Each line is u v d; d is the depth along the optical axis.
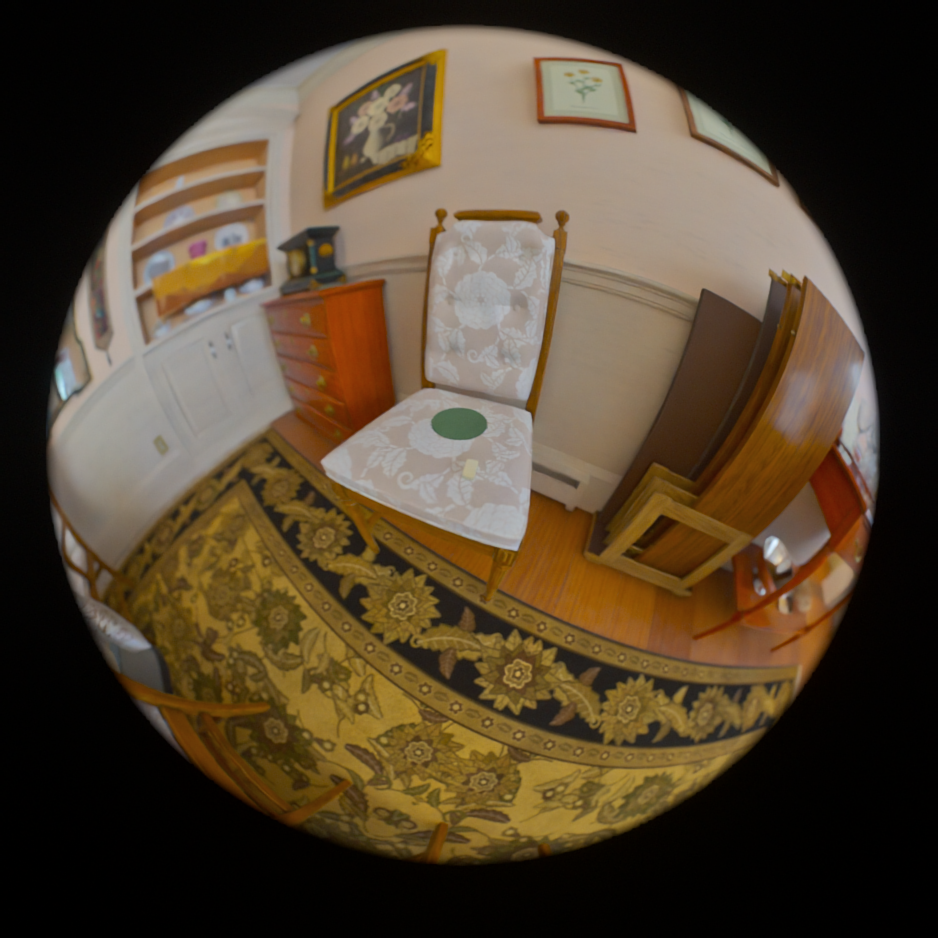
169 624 0.324
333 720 0.343
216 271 0.696
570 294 0.586
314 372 0.960
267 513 0.875
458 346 0.628
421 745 0.327
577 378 0.722
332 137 0.429
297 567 0.718
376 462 0.479
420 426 0.573
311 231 0.646
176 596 0.439
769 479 0.282
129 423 0.481
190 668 0.246
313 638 0.538
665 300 0.433
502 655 0.555
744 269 0.232
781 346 0.186
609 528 0.818
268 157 0.442
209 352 0.879
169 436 0.771
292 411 1.526
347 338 0.838
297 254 0.749
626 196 0.326
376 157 0.498
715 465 0.428
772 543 0.374
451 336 0.618
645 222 0.346
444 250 0.529
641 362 0.576
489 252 0.496
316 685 0.420
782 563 0.304
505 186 0.462
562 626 0.611
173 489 0.826
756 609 0.252
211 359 0.907
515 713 0.410
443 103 0.274
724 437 0.439
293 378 1.150
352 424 1.034
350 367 0.909
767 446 0.267
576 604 0.671
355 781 0.181
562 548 0.840
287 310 0.824
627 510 0.731
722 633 0.422
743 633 0.364
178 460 0.846
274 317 0.930
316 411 1.192
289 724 0.282
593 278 0.514
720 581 0.601
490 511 0.405
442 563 0.792
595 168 0.311
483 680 0.496
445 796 0.180
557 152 0.322
